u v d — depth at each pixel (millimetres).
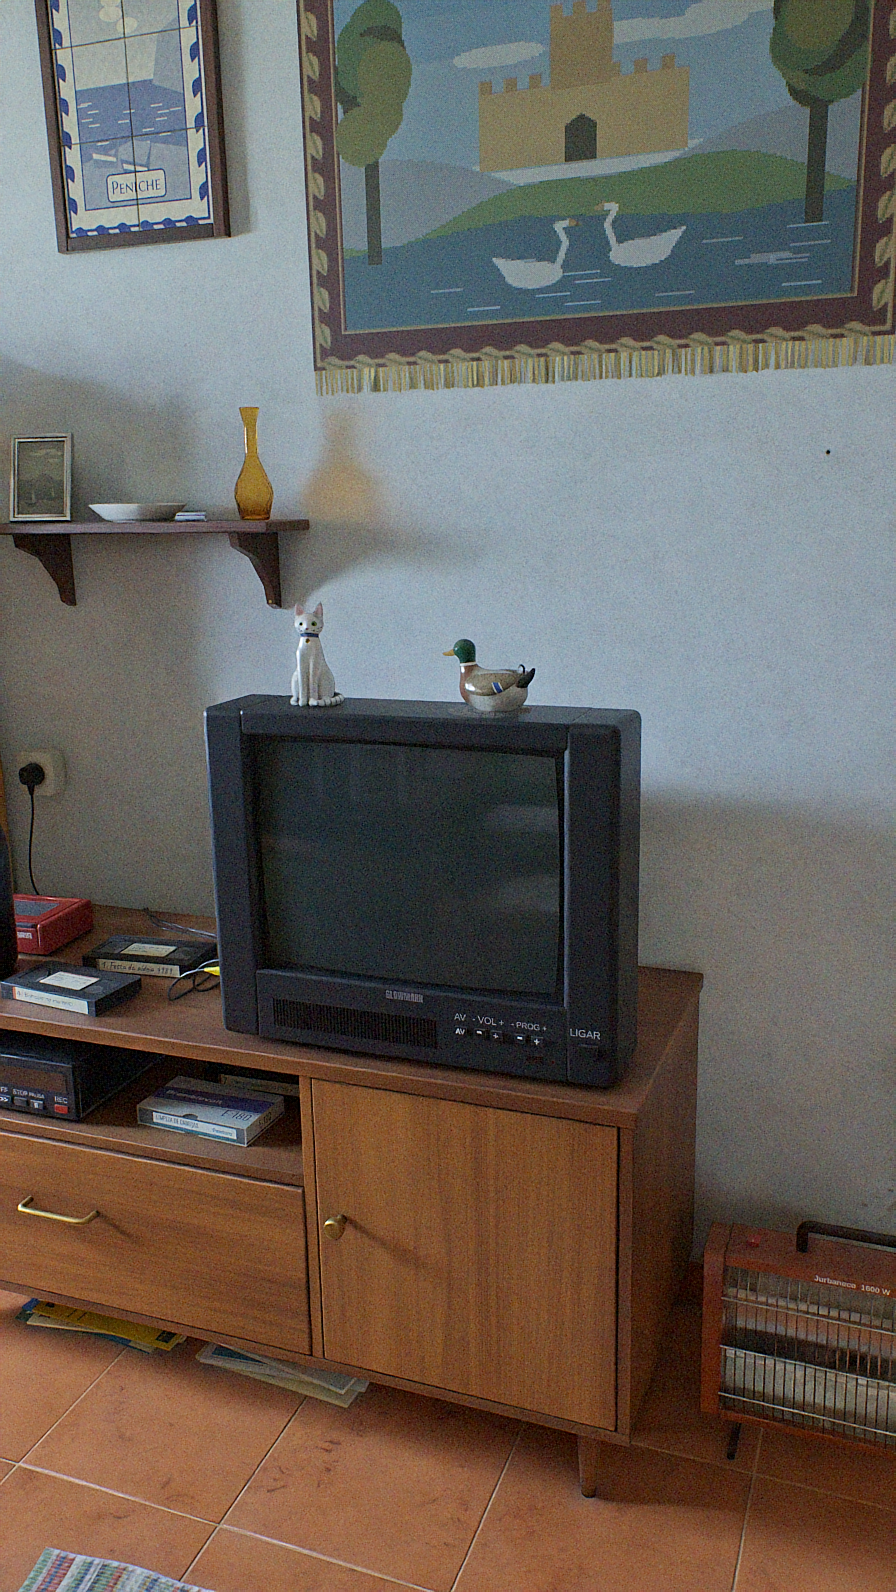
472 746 1519
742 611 1852
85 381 2162
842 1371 1810
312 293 1977
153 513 2046
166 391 2111
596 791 1458
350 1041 1658
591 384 1858
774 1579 1599
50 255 2133
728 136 1715
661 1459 1796
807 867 1902
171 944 2044
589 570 1920
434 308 1913
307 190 1942
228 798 1642
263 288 2009
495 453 1933
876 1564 1619
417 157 1870
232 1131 1811
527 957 1551
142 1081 2017
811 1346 1829
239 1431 1866
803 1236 1744
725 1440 1829
